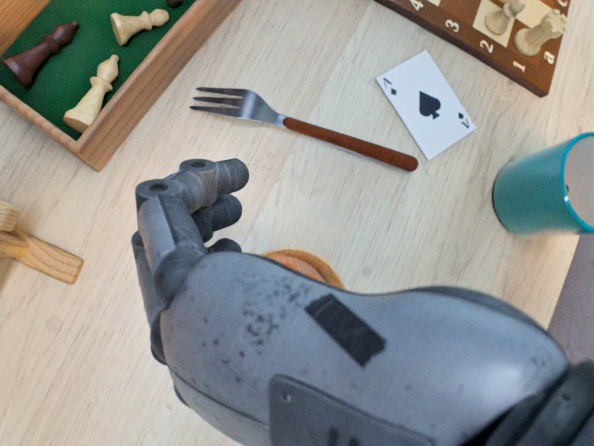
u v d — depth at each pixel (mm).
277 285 106
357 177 385
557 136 432
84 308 333
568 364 87
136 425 333
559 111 436
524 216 370
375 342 90
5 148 331
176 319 115
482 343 84
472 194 406
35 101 331
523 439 72
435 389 84
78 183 340
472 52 413
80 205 339
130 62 348
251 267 110
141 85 307
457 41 408
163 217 138
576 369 81
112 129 311
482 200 408
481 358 83
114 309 338
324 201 378
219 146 365
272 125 375
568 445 68
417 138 397
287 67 382
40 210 333
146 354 340
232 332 105
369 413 90
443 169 402
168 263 119
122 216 345
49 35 322
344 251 377
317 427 99
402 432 86
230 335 105
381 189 389
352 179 384
